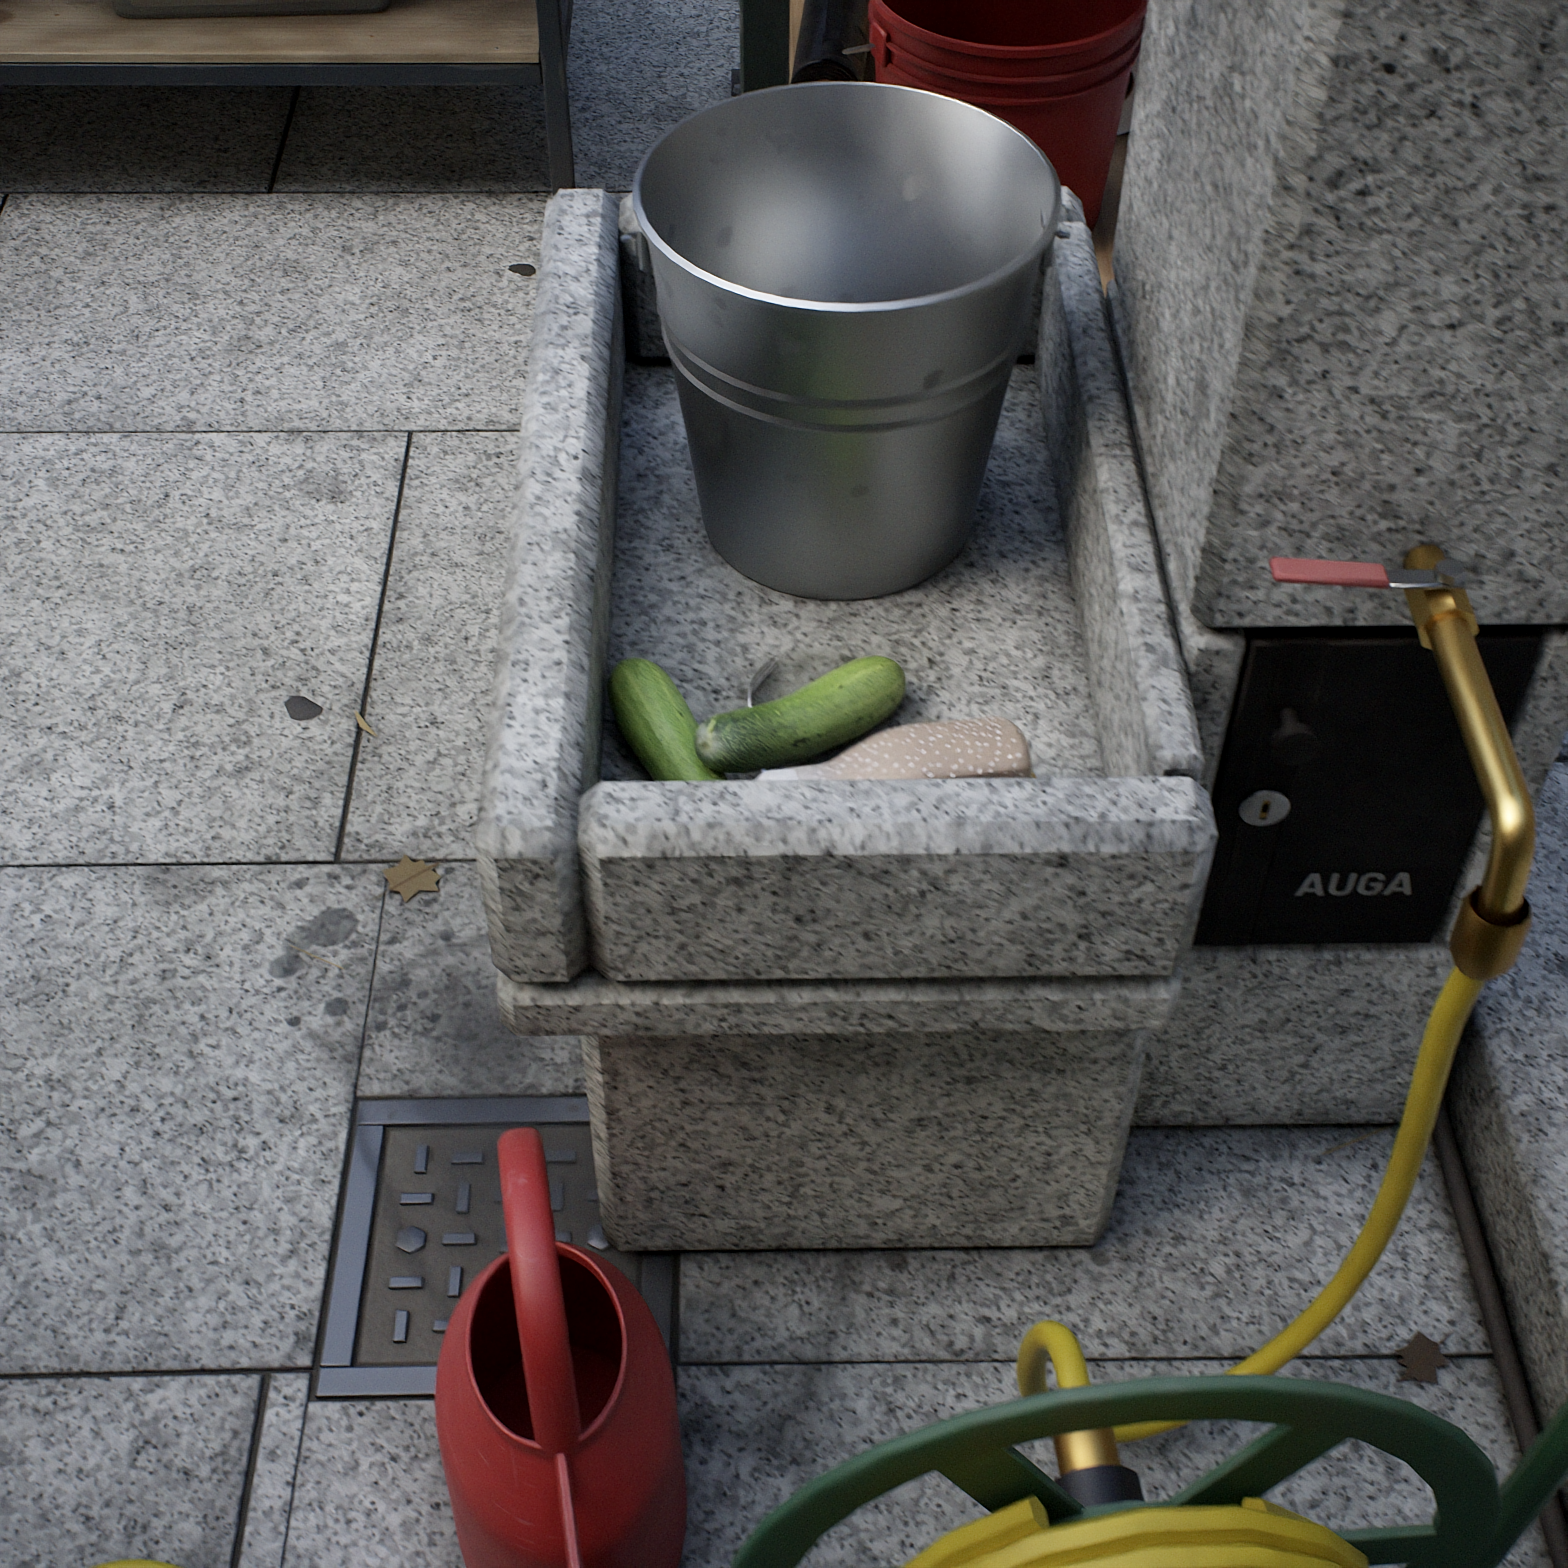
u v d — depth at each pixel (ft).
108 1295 4.788
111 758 5.968
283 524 6.689
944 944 3.818
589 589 4.097
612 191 8.090
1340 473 3.621
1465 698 3.486
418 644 6.303
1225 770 4.166
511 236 7.853
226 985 5.404
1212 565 3.794
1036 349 5.248
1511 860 3.315
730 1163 4.569
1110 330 4.684
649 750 4.196
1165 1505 3.190
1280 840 4.318
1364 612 3.859
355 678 6.200
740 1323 4.743
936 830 3.633
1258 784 4.194
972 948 3.828
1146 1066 4.892
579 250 4.871
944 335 4.090
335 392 7.174
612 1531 3.914
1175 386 4.012
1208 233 3.718
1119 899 3.733
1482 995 4.993
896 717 4.415
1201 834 3.644
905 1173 4.609
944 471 4.431
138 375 7.234
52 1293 4.792
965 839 3.634
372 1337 4.730
